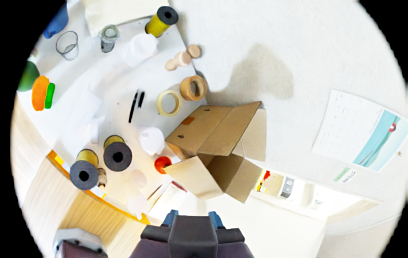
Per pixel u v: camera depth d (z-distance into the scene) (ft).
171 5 0.792
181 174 1.197
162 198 1.553
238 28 0.814
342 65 0.446
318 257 2.405
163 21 0.651
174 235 0.182
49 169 0.308
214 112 1.474
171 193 1.684
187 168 1.149
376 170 0.499
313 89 0.824
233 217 4.143
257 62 1.018
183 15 0.895
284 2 0.376
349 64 0.382
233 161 2.182
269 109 1.372
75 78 0.438
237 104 1.641
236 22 0.767
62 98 0.386
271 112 1.384
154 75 1.091
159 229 0.266
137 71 0.922
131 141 1.085
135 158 1.158
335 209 3.411
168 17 0.705
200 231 0.209
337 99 0.667
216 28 0.916
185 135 1.320
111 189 0.941
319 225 2.466
